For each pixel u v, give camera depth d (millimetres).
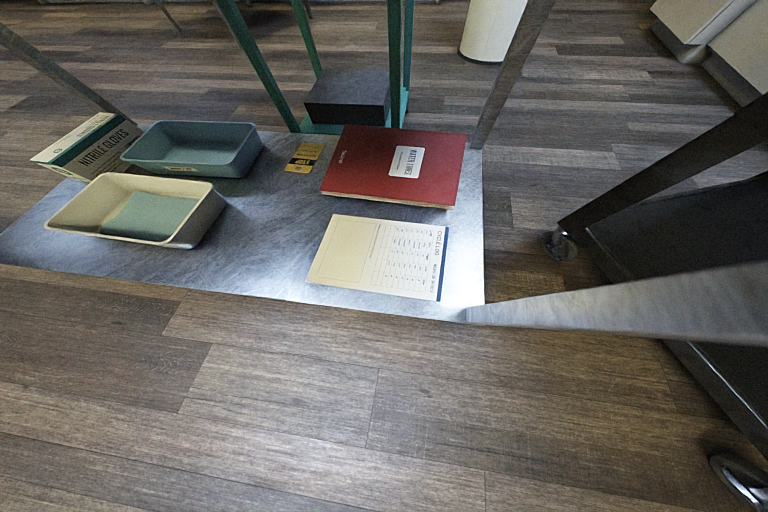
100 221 631
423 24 1690
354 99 818
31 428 566
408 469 505
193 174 707
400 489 490
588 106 1131
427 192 579
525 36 441
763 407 397
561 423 535
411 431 538
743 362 430
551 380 577
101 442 547
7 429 566
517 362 599
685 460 497
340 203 645
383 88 847
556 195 866
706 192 627
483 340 628
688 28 1205
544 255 746
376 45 1545
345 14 1840
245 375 606
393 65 605
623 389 563
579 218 578
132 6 2119
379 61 1433
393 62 598
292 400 576
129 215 632
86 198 601
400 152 626
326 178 612
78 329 681
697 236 563
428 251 554
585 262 730
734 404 410
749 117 295
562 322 201
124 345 654
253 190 681
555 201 852
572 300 193
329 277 530
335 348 631
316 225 611
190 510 486
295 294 520
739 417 409
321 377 598
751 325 94
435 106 1176
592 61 1344
